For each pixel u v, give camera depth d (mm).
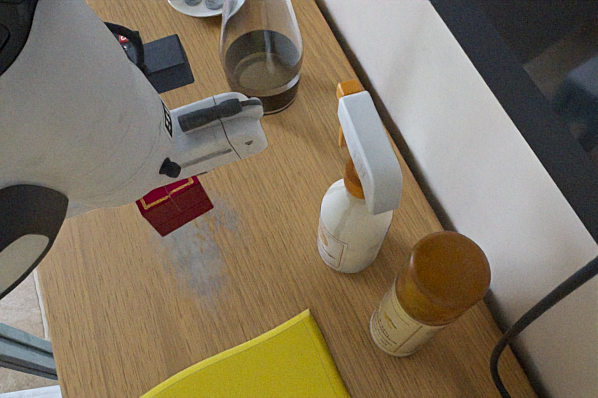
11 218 205
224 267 545
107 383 495
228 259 549
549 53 135
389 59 587
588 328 410
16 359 677
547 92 141
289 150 606
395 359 506
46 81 175
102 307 526
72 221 567
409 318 381
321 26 688
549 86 140
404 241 558
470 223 539
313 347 509
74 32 184
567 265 407
